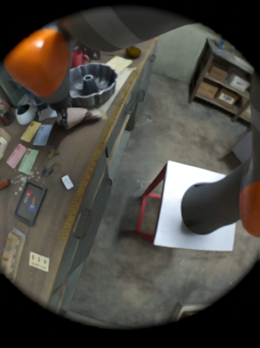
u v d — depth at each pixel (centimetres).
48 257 39.2
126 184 144.5
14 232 40.4
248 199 22.7
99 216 103.3
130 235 126.9
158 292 106.0
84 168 51.2
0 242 38.7
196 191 54.1
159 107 183.7
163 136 166.8
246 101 158.3
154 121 174.2
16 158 51.2
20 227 41.9
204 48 144.0
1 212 43.0
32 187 47.2
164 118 177.0
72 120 50.0
